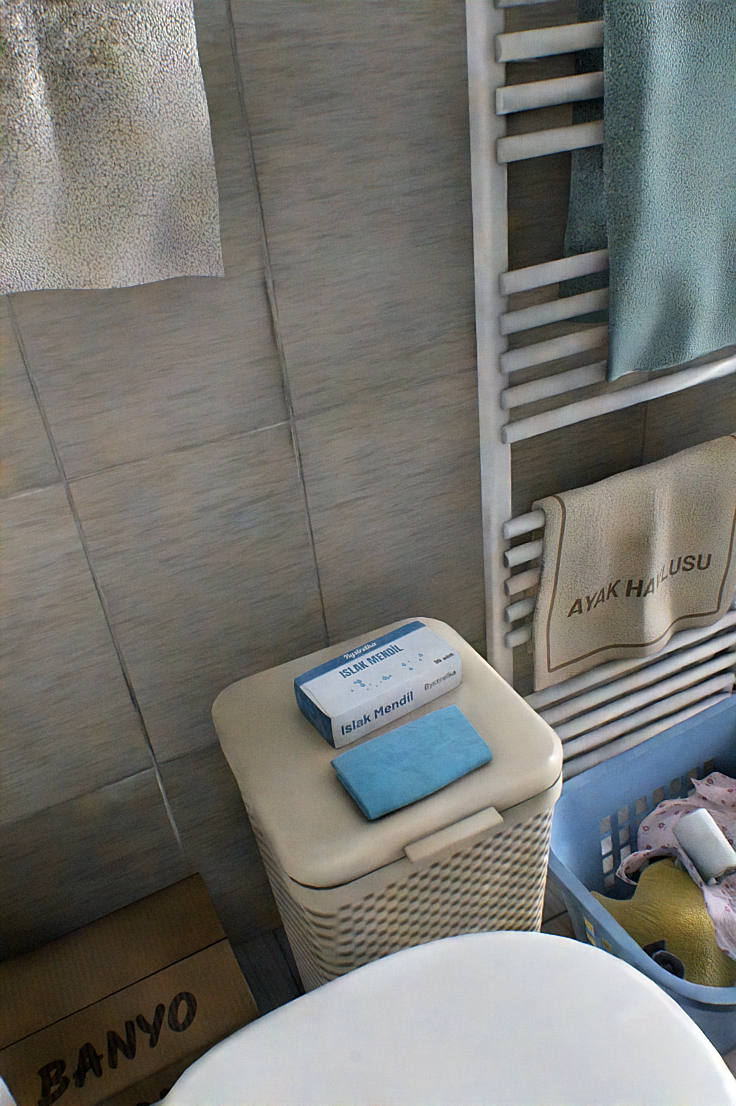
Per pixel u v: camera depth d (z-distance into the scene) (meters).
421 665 0.944
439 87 0.879
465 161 0.926
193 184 0.736
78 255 0.736
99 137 0.701
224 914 1.298
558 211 1.002
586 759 1.354
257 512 1.012
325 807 0.849
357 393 0.997
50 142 0.685
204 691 1.096
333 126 0.852
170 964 1.096
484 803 0.842
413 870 0.843
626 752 1.263
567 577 1.131
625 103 0.833
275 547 1.044
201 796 1.173
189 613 1.034
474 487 1.133
